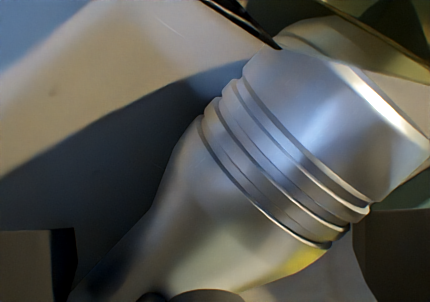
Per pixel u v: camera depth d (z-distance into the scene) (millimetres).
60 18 151
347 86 129
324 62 131
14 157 164
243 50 165
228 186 138
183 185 144
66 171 169
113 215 179
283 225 139
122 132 168
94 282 161
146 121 168
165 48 160
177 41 160
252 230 138
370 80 168
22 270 137
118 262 158
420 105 185
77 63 157
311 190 135
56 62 156
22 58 154
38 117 161
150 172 175
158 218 153
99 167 171
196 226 143
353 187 136
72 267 168
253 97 140
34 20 150
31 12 149
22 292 137
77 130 165
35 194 171
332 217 142
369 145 132
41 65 155
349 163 133
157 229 153
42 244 147
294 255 143
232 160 138
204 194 140
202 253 145
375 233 151
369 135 131
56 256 155
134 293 154
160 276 151
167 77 164
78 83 159
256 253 141
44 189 170
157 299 150
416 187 191
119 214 179
